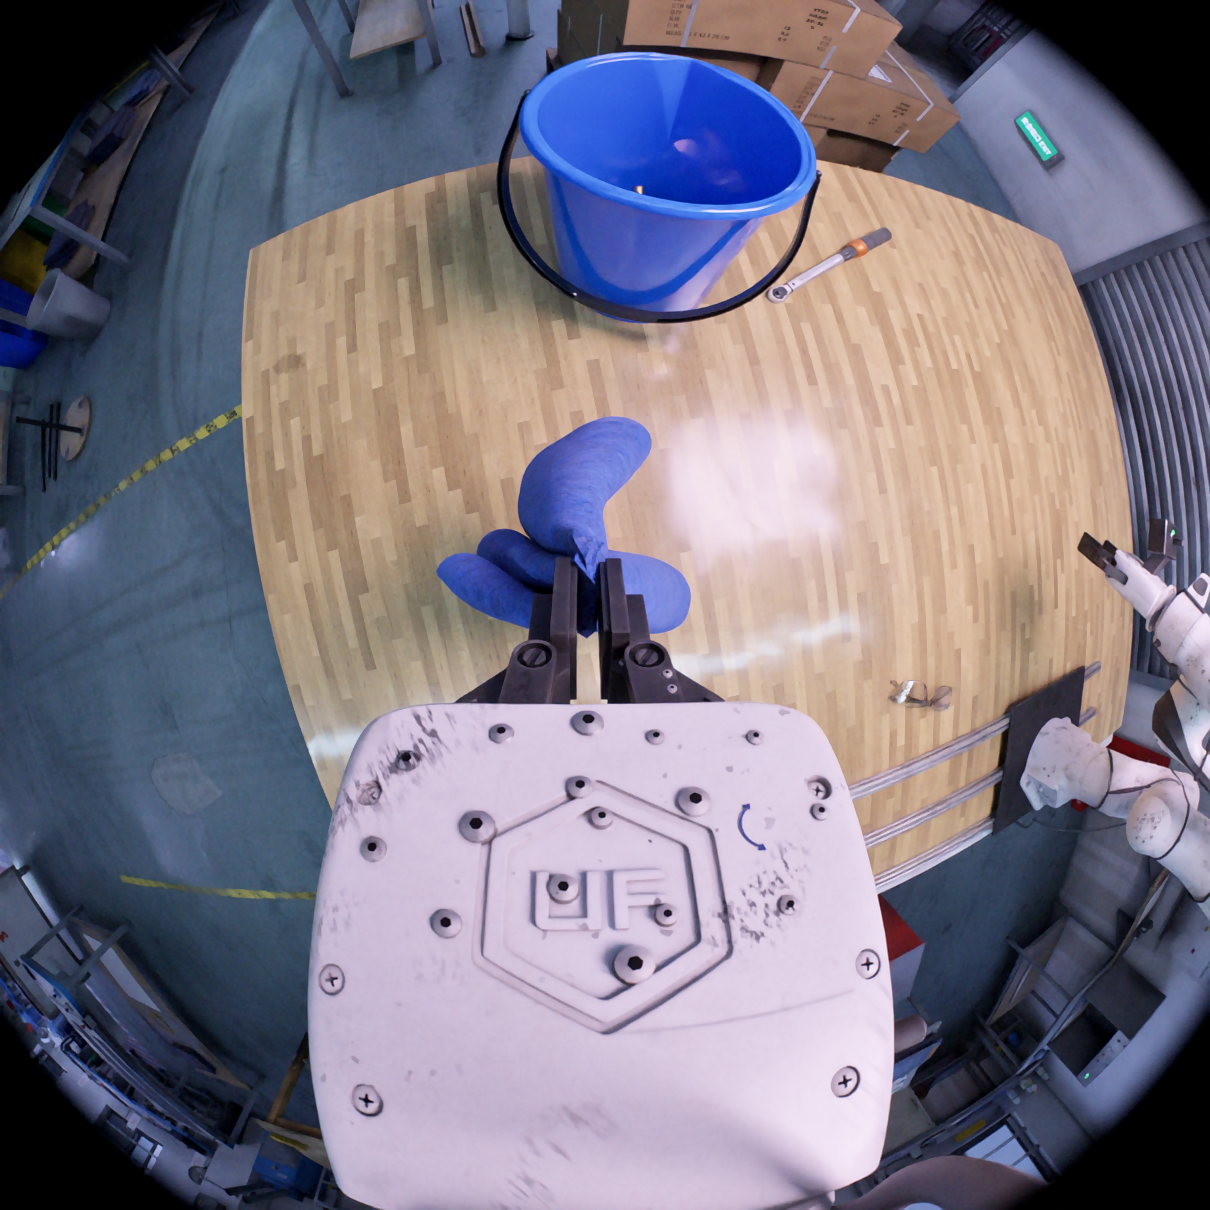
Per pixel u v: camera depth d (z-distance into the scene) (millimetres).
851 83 574
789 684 602
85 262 736
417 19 720
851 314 540
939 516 589
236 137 915
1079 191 722
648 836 71
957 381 563
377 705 567
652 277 402
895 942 1249
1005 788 645
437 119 1049
